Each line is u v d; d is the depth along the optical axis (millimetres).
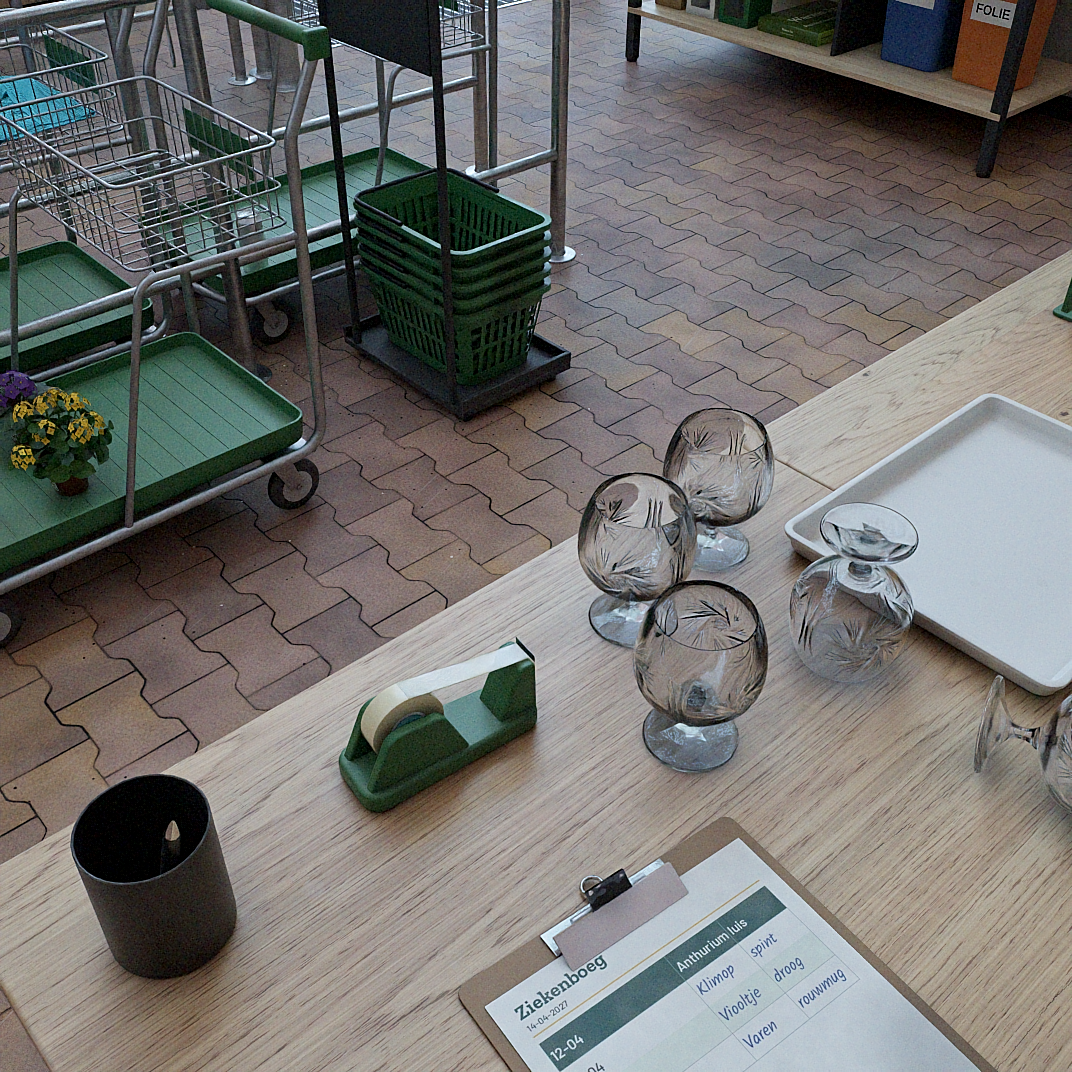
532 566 1026
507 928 748
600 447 2790
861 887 774
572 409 2919
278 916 753
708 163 4189
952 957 734
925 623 956
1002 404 1201
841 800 829
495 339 2867
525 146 4304
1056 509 1090
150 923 680
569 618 975
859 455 1163
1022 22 3772
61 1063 677
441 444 2794
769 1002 706
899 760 858
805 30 4547
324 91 4761
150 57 2384
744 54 5186
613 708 896
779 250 3636
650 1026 693
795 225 3782
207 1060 679
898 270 3535
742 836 801
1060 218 3840
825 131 4448
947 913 759
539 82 4868
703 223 3788
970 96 4104
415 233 2706
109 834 723
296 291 3399
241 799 826
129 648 2248
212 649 2248
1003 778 846
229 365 2650
